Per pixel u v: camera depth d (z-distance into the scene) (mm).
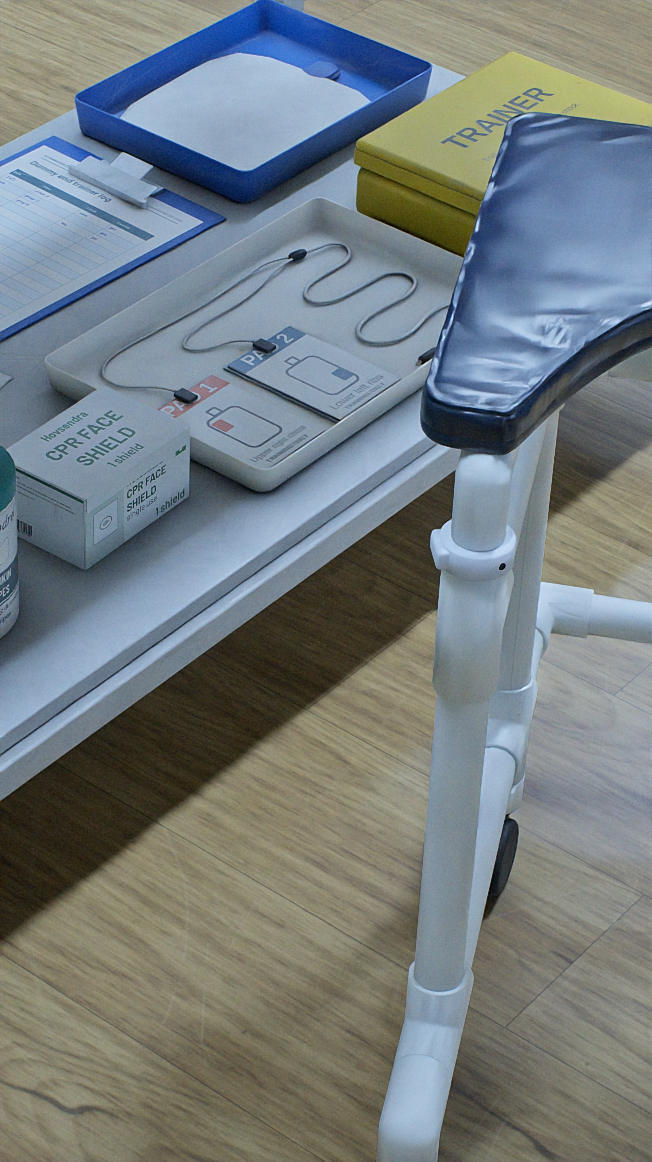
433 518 2653
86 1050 2103
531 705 2166
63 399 2396
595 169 1844
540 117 1905
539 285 1726
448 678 1724
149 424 2247
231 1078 2086
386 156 2587
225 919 2218
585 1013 2152
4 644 2131
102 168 2687
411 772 2365
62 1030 2118
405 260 2587
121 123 2712
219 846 2284
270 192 2689
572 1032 2136
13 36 3405
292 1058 2104
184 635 2179
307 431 2359
